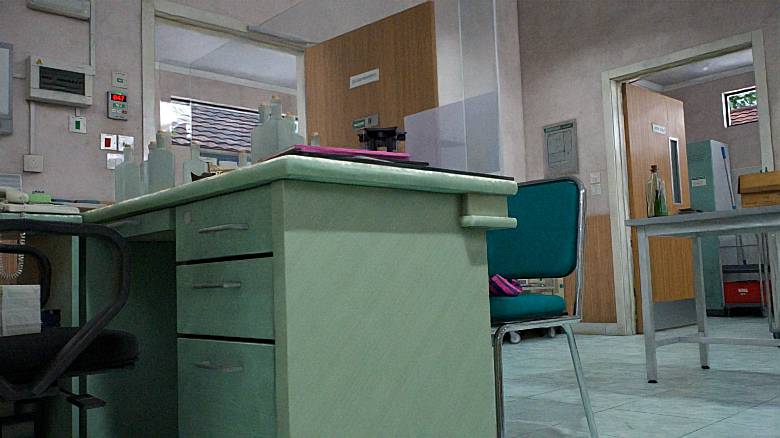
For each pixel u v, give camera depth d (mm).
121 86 3771
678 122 6416
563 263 2042
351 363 1288
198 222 1461
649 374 3154
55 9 3520
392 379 1355
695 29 5194
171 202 1515
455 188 1473
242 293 1322
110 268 1975
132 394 1987
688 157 7594
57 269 1971
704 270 7437
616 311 5594
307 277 1236
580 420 2408
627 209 5705
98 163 3659
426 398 1415
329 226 1280
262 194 1278
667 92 8318
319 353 1240
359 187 1339
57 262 1973
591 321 5765
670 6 5342
